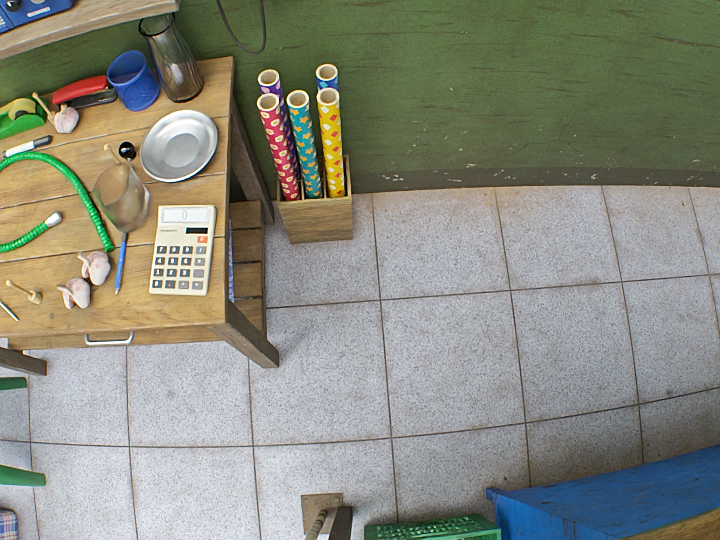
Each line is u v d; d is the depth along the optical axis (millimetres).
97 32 850
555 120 1328
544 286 1647
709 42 946
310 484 1493
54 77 944
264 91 1025
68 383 1548
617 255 1677
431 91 1193
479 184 1702
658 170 1622
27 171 926
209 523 1455
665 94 1179
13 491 1446
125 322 853
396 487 1494
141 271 875
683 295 1645
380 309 1623
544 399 1559
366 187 1673
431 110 1273
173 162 925
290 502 1478
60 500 1450
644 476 1174
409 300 1631
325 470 1504
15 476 1312
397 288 1639
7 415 1512
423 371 1579
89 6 596
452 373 1578
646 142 1436
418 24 962
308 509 1470
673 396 1559
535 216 1705
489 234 1686
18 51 601
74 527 1430
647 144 1447
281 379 1568
